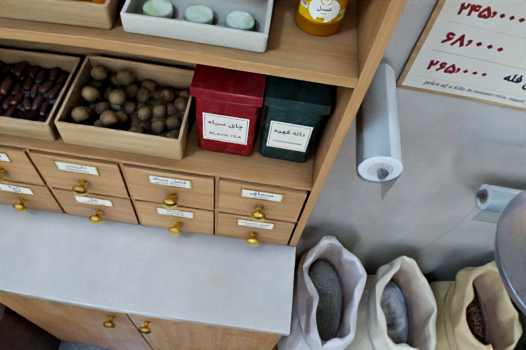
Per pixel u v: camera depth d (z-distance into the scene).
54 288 0.956
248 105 0.706
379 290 1.344
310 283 1.254
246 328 0.966
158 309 0.958
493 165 1.079
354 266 1.309
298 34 0.597
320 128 0.832
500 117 0.925
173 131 0.814
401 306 1.506
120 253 1.018
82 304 0.949
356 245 1.601
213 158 0.832
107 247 1.022
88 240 1.026
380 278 1.419
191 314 0.961
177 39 0.564
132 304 0.958
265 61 0.561
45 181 0.916
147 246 1.035
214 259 1.035
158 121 0.821
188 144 0.843
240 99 0.690
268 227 0.982
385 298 1.510
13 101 0.822
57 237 1.021
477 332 1.421
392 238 1.513
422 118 0.960
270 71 0.567
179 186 0.859
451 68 0.817
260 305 0.988
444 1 0.695
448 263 1.652
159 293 0.978
